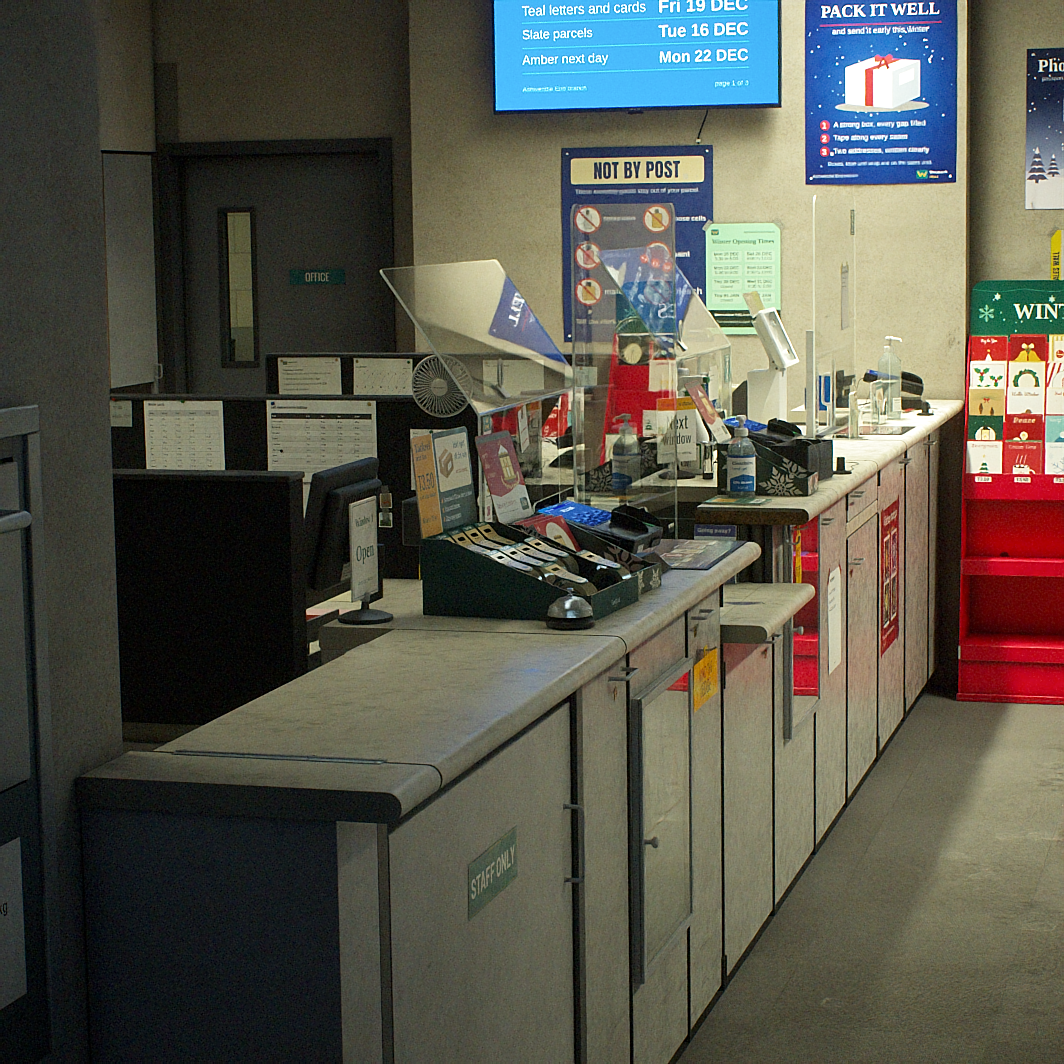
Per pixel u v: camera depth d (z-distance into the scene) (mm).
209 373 10480
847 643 7306
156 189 10314
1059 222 9353
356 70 10018
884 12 9289
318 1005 3264
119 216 9977
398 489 6298
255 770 3331
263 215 10326
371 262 10226
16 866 3129
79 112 3282
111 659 3410
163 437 6452
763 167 9486
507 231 9789
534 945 4142
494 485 4857
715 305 9596
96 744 3370
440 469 4665
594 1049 4544
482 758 3895
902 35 9282
